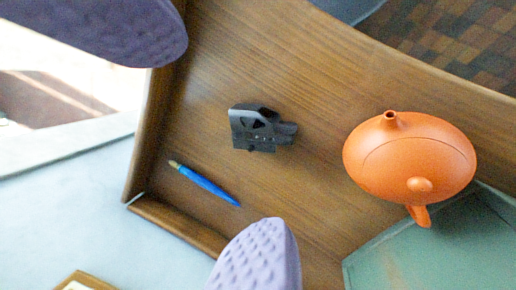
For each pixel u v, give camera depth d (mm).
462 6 868
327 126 226
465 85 184
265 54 212
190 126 280
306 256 322
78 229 302
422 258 209
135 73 1392
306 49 200
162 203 358
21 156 345
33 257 271
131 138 465
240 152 275
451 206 212
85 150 394
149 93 233
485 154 201
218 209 336
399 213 247
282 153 257
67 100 1646
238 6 202
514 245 167
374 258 254
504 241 172
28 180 329
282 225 59
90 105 1614
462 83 184
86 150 396
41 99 1702
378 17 927
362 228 271
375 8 723
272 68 216
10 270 259
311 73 207
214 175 307
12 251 270
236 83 234
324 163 247
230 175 298
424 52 939
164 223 334
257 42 210
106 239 304
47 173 345
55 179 341
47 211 307
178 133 291
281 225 59
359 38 186
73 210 317
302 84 214
